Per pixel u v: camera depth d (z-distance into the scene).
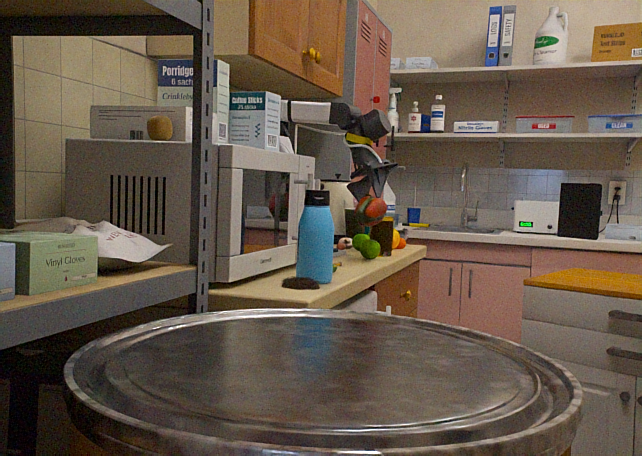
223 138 1.530
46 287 0.835
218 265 1.209
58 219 1.047
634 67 3.245
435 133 3.461
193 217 1.147
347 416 0.599
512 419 0.627
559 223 3.234
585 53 3.557
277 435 0.556
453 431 0.582
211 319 0.983
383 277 1.684
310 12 1.976
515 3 3.650
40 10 1.170
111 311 0.898
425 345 0.877
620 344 2.297
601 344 2.331
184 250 1.230
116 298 0.906
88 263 0.904
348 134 1.745
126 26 1.163
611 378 2.317
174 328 0.928
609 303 2.311
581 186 3.142
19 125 1.314
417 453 0.525
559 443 0.624
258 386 0.674
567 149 3.605
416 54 3.828
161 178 1.236
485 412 0.635
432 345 0.879
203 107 1.095
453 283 3.237
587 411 2.367
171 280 1.036
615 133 3.202
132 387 0.671
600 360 2.335
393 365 0.773
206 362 0.754
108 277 0.971
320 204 1.317
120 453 0.579
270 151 1.350
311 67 2.012
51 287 0.843
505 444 0.558
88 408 0.605
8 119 1.254
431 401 0.652
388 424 0.584
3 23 1.241
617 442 2.316
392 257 1.885
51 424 1.056
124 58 1.612
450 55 3.769
